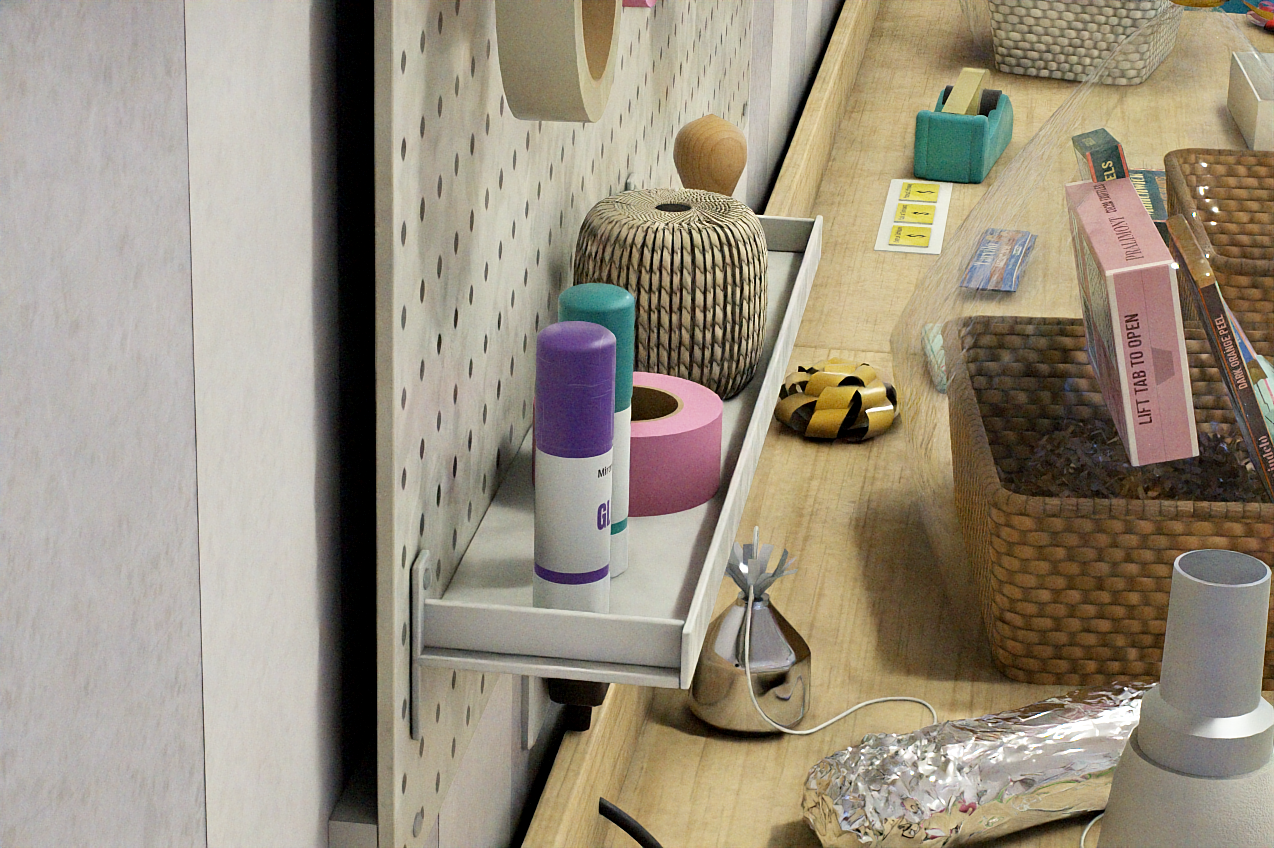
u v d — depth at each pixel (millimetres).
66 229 644
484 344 1026
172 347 730
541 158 1114
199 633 775
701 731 1497
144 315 705
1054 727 1404
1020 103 2704
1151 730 1069
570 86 908
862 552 1718
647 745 1481
